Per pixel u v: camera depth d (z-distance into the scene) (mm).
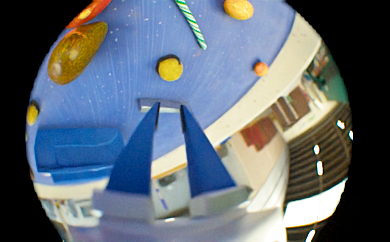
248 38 153
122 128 286
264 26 104
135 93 204
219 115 586
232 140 7703
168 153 854
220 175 52
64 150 111
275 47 183
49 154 61
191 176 58
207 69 232
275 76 306
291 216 3953
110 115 213
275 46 178
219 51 185
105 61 100
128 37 88
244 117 540
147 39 108
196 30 115
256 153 8076
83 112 147
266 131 8580
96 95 142
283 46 171
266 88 377
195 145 63
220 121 646
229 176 52
